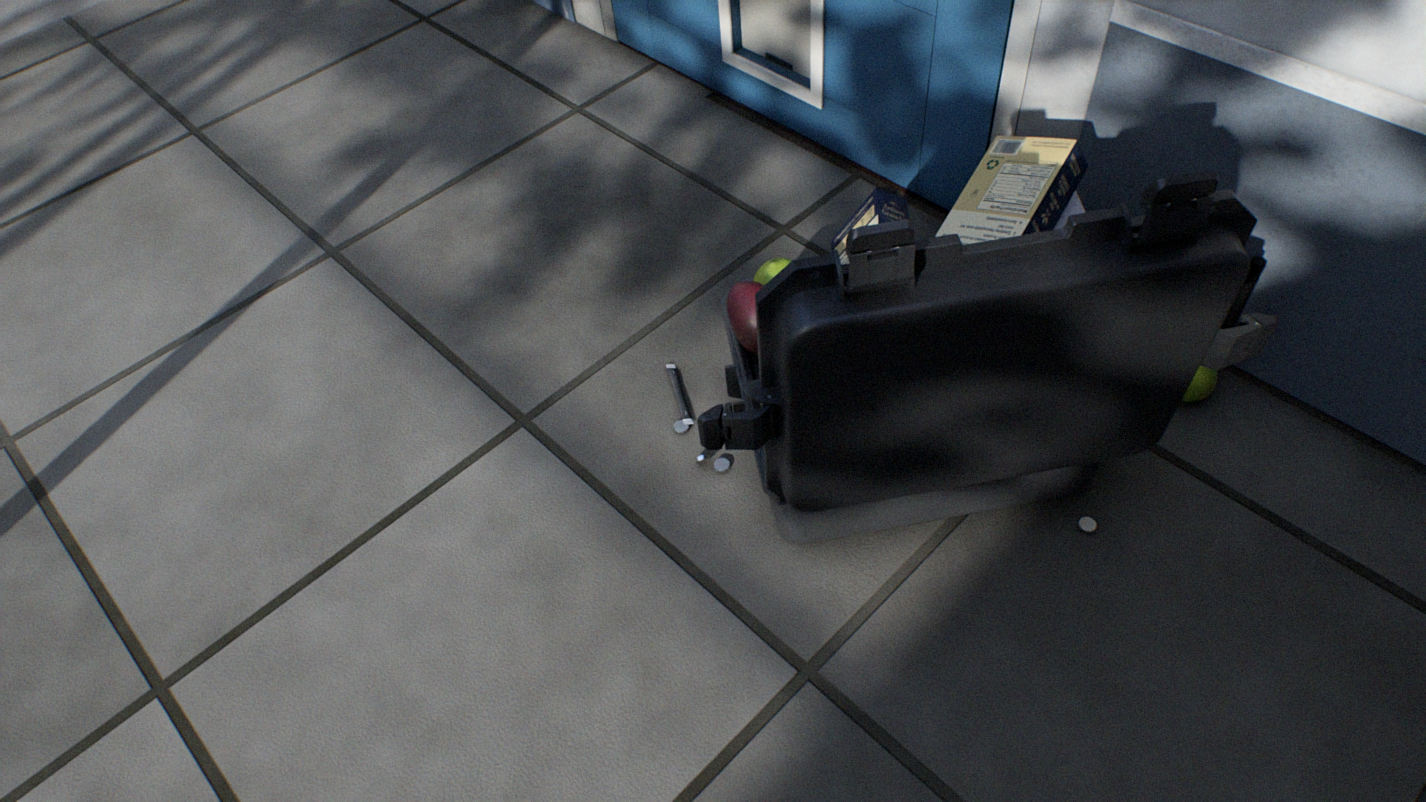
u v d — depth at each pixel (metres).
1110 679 0.976
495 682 1.019
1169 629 1.006
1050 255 0.746
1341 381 1.128
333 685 1.029
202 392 1.317
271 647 1.063
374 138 1.678
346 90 1.785
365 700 1.016
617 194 1.532
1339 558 1.045
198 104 1.788
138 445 1.264
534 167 1.593
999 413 0.857
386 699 1.015
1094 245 0.749
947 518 1.110
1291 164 1.017
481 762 0.965
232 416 1.285
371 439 1.243
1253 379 1.214
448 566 1.113
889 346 0.754
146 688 1.041
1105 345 0.802
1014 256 0.747
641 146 1.610
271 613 1.090
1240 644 0.991
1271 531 1.071
